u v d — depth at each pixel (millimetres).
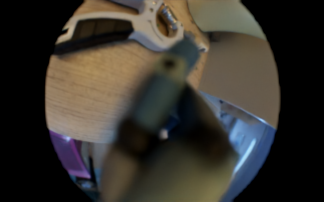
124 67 76
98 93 66
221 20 69
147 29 55
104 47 55
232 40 116
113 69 69
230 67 127
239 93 108
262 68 58
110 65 66
